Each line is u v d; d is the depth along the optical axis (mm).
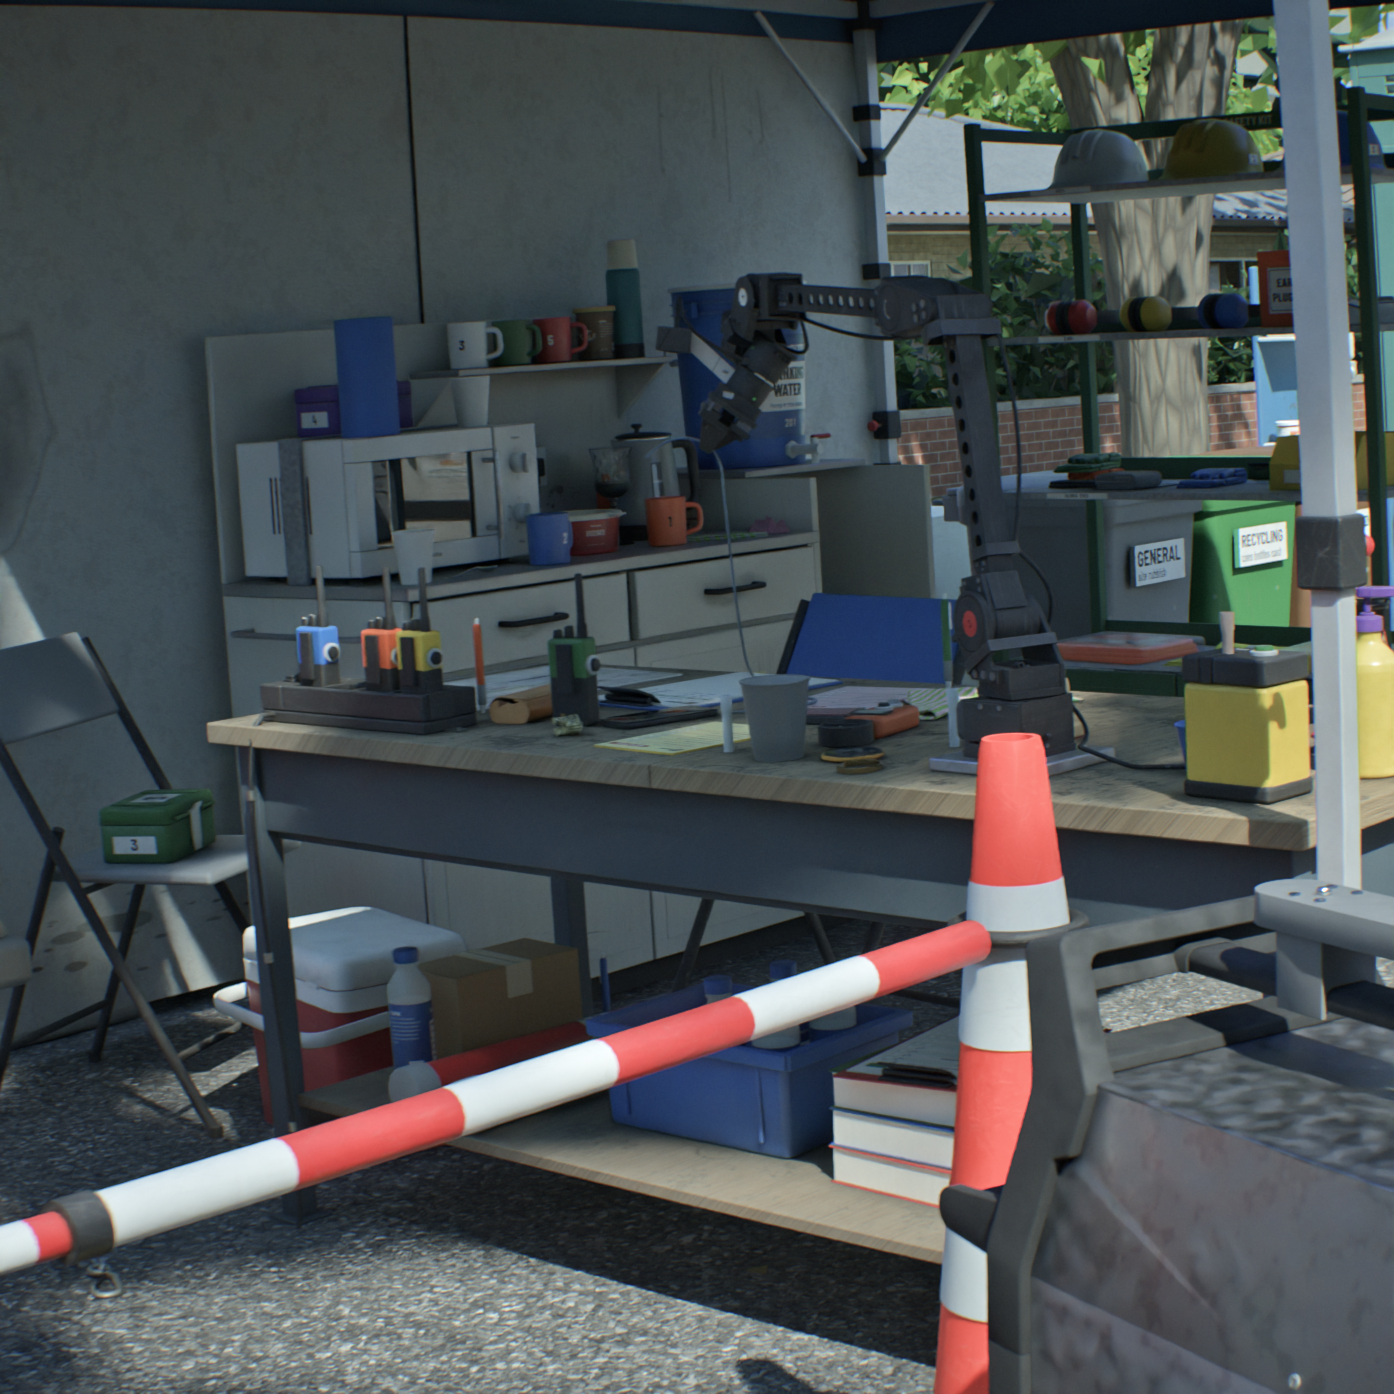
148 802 4442
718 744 3284
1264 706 2652
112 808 4418
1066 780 2887
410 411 5130
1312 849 2649
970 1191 1734
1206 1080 1619
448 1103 1830
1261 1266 1468
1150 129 5815
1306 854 2630
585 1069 1922
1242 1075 1623
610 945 5088
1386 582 5160
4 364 4738
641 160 5928
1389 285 8242
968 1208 1732
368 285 5371
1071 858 2814
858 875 3025
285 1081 3793
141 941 5042
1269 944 1750
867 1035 3484
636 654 5104
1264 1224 1470
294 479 4866
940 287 3077
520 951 4011
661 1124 3560
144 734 5025
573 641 3508
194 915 5132
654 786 3175
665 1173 3391
